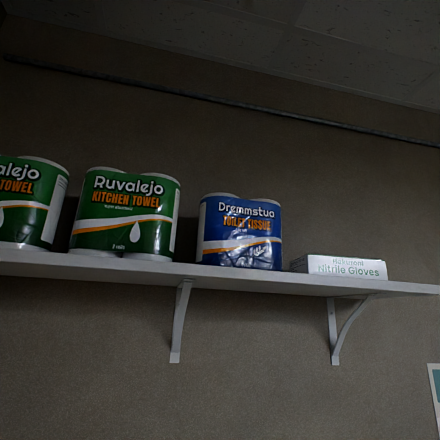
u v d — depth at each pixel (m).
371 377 0.802
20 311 0.659
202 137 0.924
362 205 0.988
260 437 0.691
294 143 1.005
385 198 1.022
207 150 0.912
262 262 0.649
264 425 0.702
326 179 0.987
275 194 0.919
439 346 0.883
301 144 1.011
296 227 0.899
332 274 0.678
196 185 0.864
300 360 0.771
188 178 0.865
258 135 0.979
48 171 0.611
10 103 0.810
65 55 0.902
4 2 0.869
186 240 0.803
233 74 1.041
